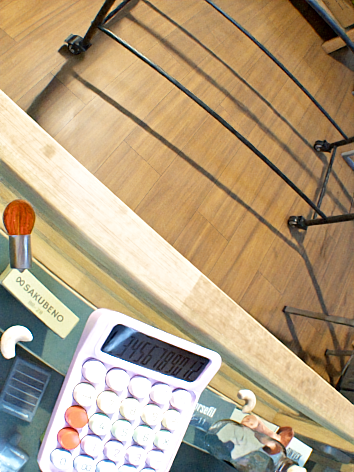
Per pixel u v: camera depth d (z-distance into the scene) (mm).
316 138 1830
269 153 1629
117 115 1252
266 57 1689
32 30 1079
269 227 1593
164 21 1381
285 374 349
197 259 1389
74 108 1167
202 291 303
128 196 1259
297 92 1787
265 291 1558
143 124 1305
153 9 1356
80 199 255
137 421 256
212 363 273
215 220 1444
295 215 1689
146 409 257
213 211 1442
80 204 255
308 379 368
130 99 1282
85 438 231
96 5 1216
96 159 1204
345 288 1874
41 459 209
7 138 227
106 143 1226
